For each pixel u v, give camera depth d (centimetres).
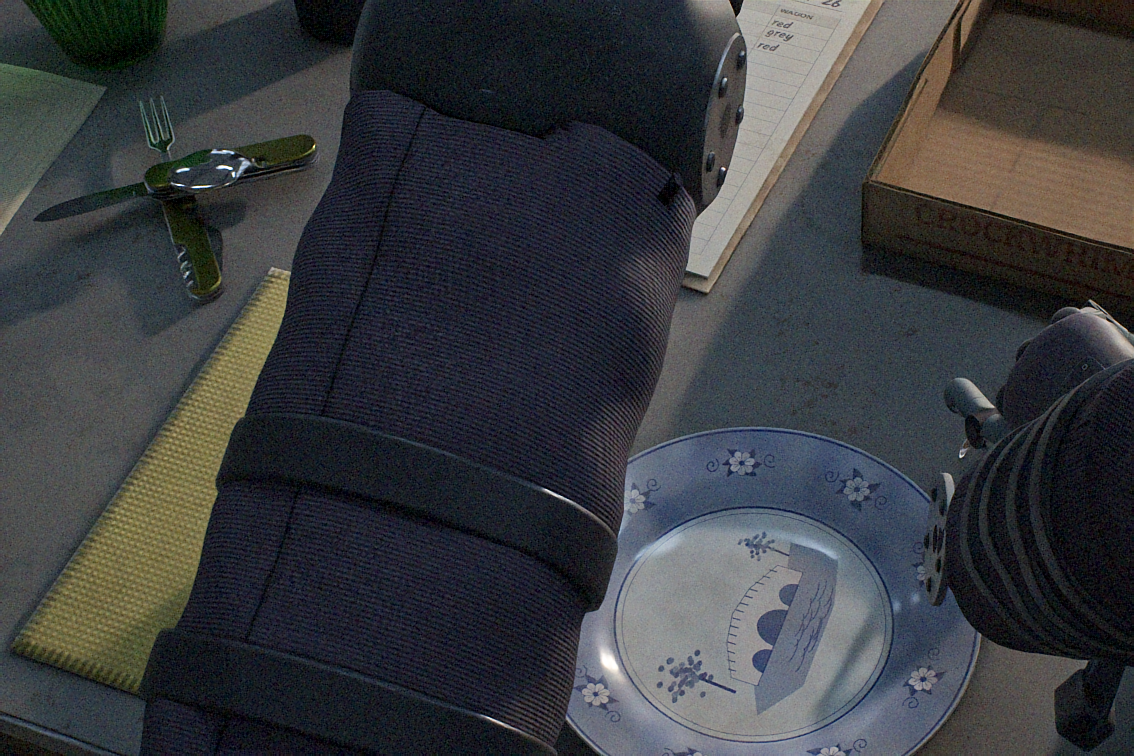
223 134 124.6
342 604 41.4
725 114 48.1
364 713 40.5
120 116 126.6
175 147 124.2
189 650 42.5
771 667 94.3
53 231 119.9
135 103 127.4
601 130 44.7
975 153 117.1
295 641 41.2
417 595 41.4
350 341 43.3
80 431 108.9
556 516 43.1
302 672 40.7
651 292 45.6
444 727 41.0
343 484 42.0
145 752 42.6
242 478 43.9
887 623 95.4
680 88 45.6
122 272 117.0
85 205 118.4
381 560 41.6
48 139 125.6
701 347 109.2
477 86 44.9
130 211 120.5
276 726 40.4
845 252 113.1
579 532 43.7
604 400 44.6
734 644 95.4
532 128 44.8
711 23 46.6
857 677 93.5
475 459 42.4
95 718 96.4
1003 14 125.3
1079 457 46.9
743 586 97.6
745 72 49.5
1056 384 82.6
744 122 120.5
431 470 42.0
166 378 111.0
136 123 126.0
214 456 106.4
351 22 128.0
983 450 102.7
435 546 41.8
